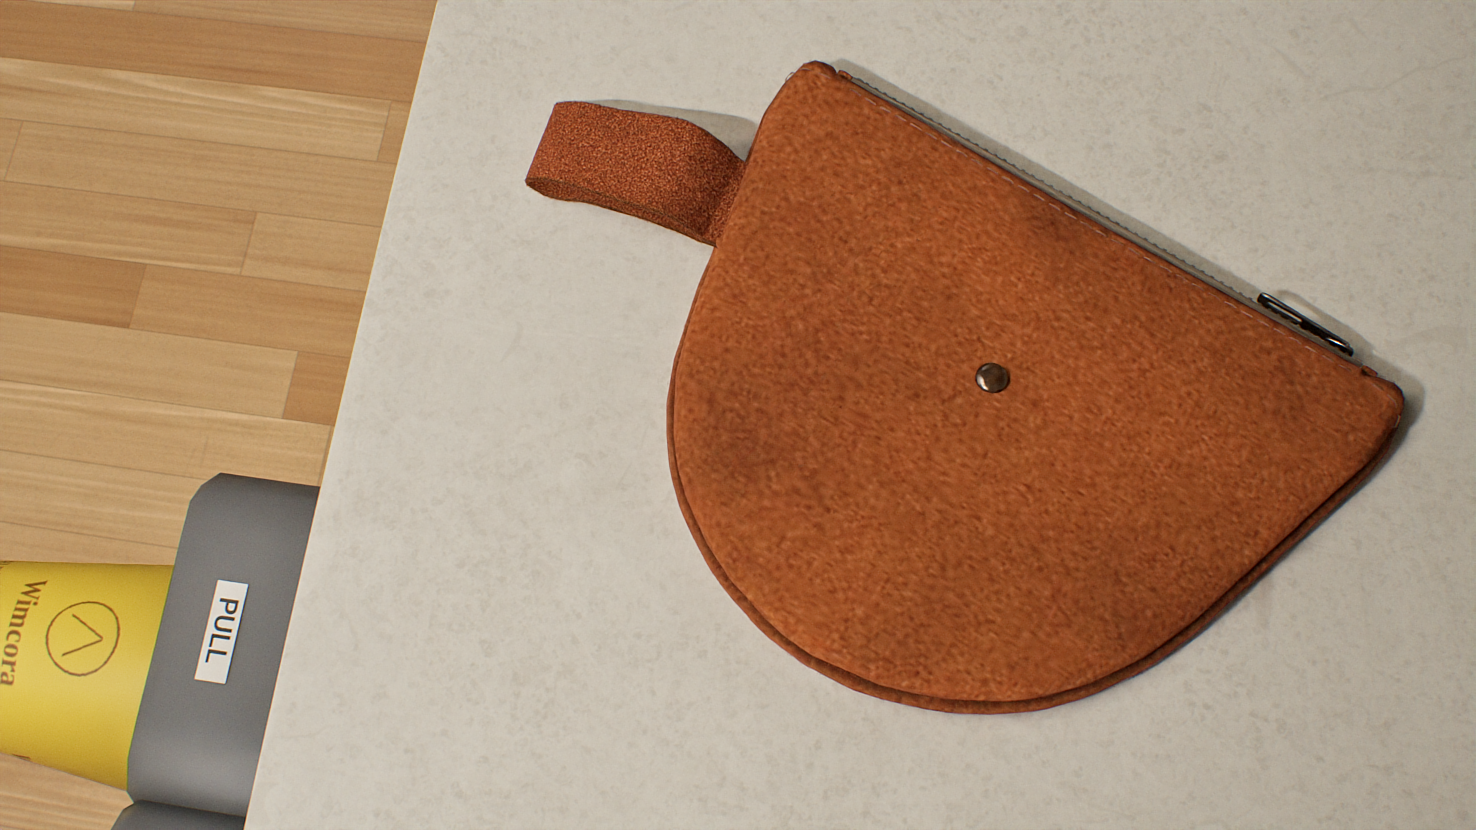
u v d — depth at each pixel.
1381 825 0.613
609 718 0.628
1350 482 0.645
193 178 1.707
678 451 0.647
